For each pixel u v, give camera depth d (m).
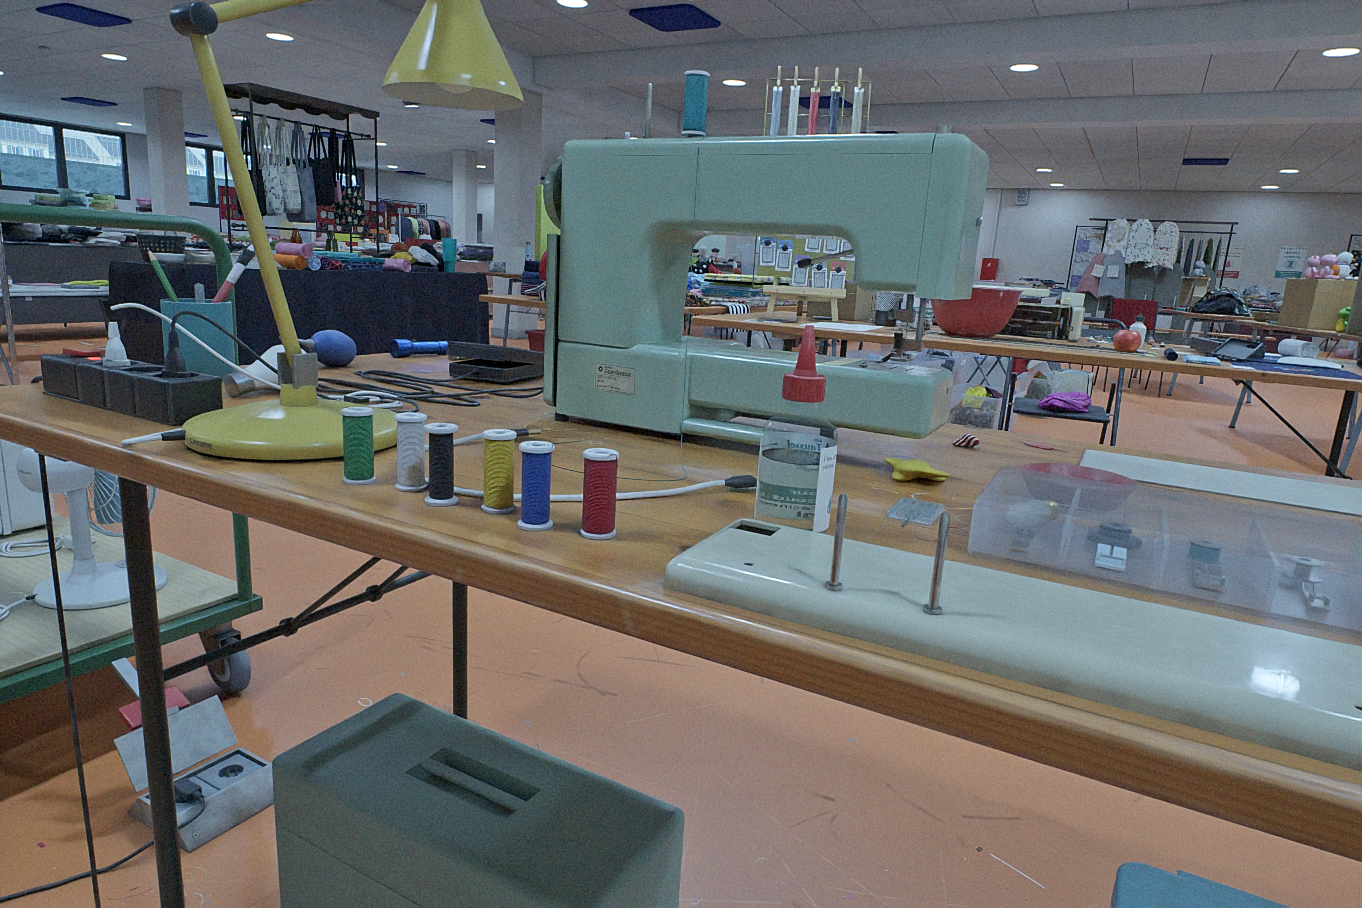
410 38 0.797
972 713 0.366
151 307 4.318
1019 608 0.414
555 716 1.723
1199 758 0.325
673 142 0.775
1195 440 5.371
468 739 1.034
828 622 0.414
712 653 0.428
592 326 0.852
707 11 6.602
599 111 9.587
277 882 1.232
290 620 1.073
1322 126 9.504
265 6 0.651
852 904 1.258
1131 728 0.340
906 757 1.650
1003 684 0.371
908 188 0.677
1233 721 0.336
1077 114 8.847
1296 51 6.681
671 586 0.455
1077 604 0.423
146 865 1.249
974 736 0.367
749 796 1.500
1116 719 0.346
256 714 1.664
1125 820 1.493
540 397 1.036
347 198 6.145
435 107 11.921
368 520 0.544
